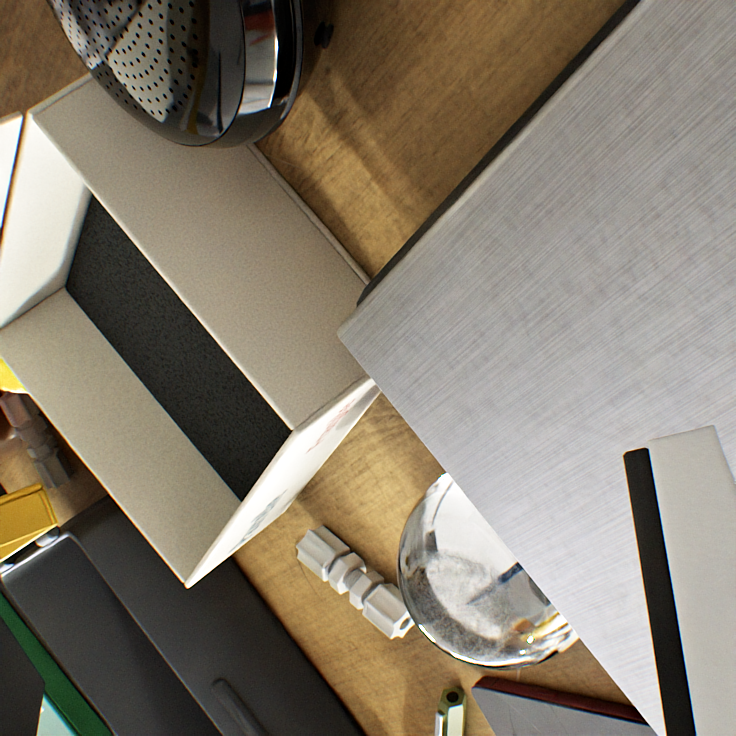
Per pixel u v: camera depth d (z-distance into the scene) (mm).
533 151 413
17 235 688
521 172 422
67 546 1046
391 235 579
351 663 839
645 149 381
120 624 1048
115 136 598
